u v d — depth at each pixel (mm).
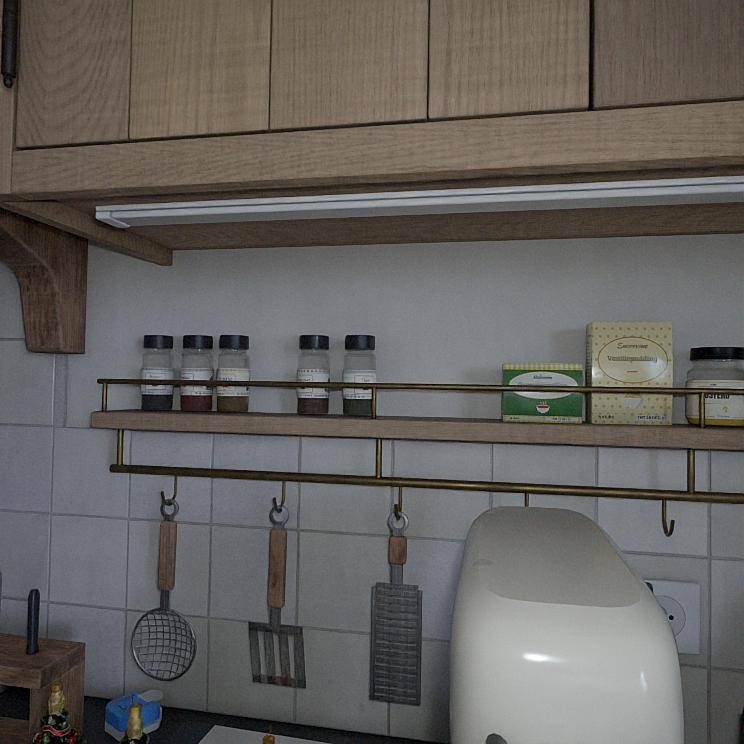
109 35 536
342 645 806
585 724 282
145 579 864
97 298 905
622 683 282
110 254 903
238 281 861
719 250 739
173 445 862
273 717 822
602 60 453
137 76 529
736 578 715
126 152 529
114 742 770
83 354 907
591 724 282
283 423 740
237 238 801
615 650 288
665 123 443
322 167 494
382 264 821
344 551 809
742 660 711
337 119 492
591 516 749
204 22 518
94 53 539
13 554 909
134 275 894
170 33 524
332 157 492
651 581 725
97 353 902
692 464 686
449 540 784
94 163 535
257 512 835
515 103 465
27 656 747
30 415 909
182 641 797
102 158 534
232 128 510
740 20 435
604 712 281
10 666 721
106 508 880
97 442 886
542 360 776
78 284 886
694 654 714
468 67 472
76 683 773
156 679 856
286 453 829
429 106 478
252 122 507
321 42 497
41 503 901
